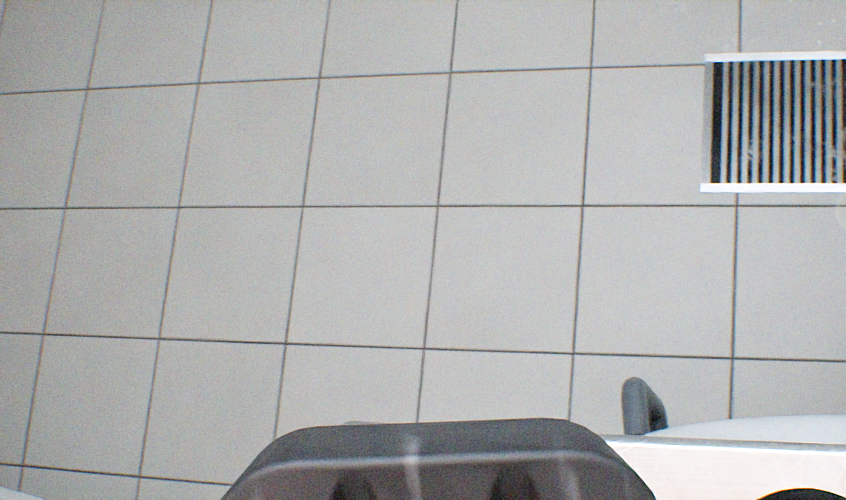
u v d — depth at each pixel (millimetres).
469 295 1610
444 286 1624
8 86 1942
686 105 1594
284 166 1746
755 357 1480
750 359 1482
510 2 1712
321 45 1784
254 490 119
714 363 1492
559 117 1642
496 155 1654
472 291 1611
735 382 1478
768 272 1503
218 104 1809
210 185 1774
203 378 1692
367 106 1733
